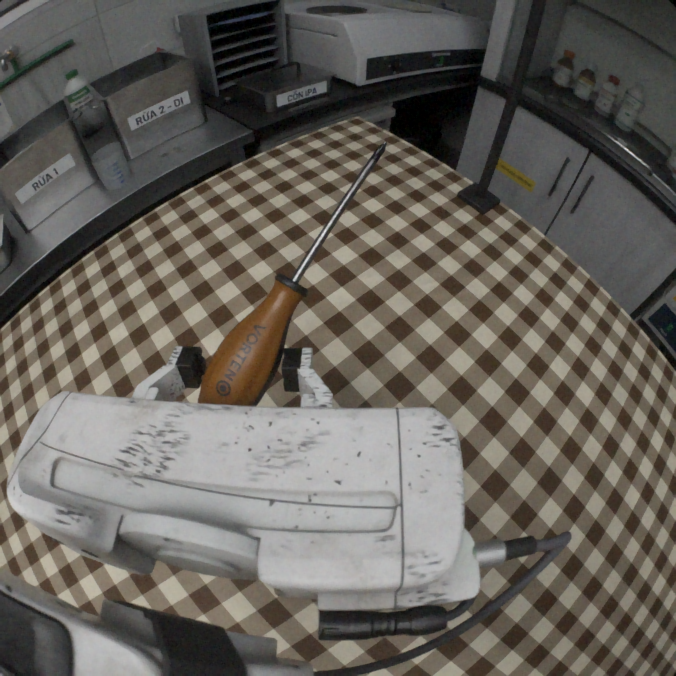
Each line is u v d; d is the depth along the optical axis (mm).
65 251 548
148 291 464
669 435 355
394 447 128
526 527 319
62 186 550
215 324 439
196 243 507
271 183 574
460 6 1097
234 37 766
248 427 134
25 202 499
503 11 637
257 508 111
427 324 441
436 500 110
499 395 396
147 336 430
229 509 110
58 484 107
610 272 959
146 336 430
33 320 442
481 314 450
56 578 265
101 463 115
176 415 136
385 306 453
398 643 263
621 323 449
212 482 115
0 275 495
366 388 401
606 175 772
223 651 59
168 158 632
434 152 1979
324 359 417
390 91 823
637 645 204
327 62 782
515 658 239
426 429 134
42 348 418
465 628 112
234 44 712
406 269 483
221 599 285
